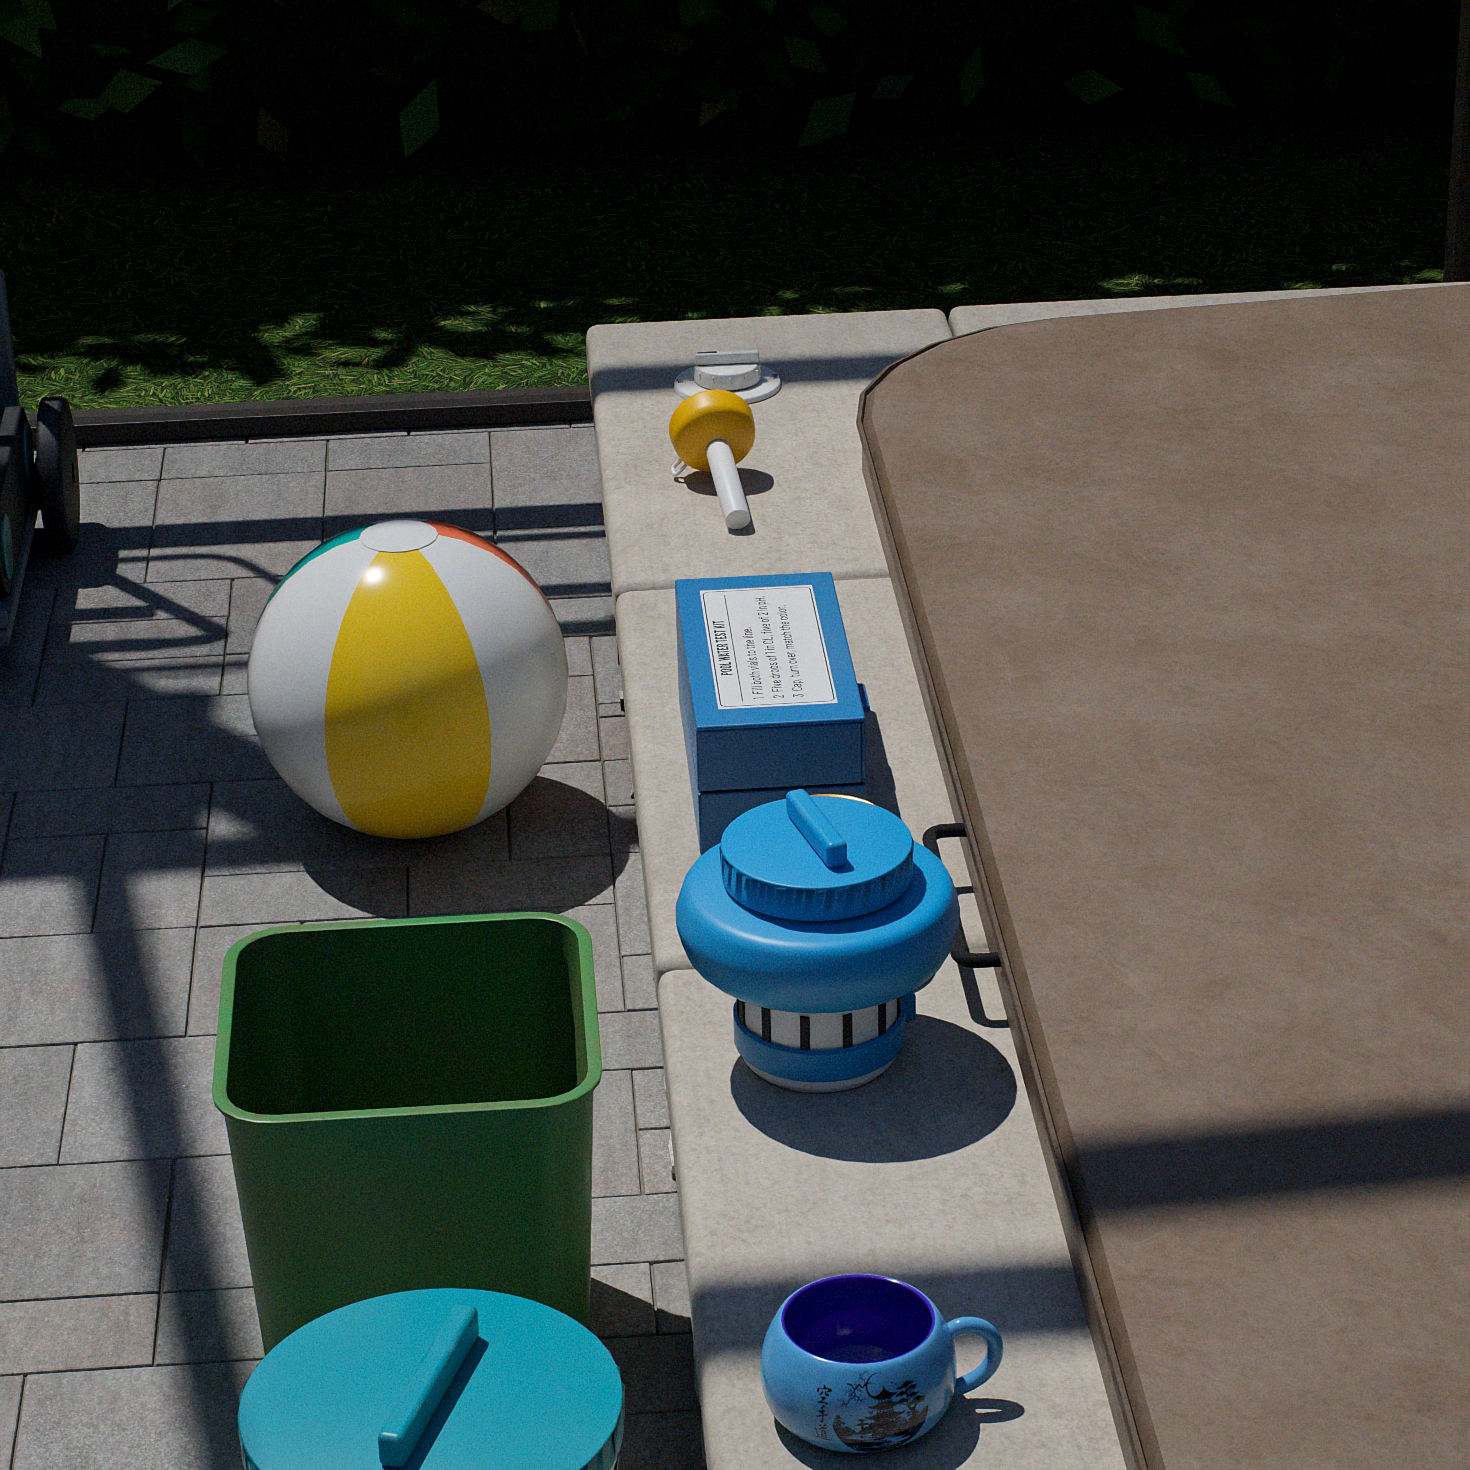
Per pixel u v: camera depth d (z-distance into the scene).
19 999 3.359
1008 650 2.870
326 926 2.858
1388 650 2.833
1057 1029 2.390
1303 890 2.526
